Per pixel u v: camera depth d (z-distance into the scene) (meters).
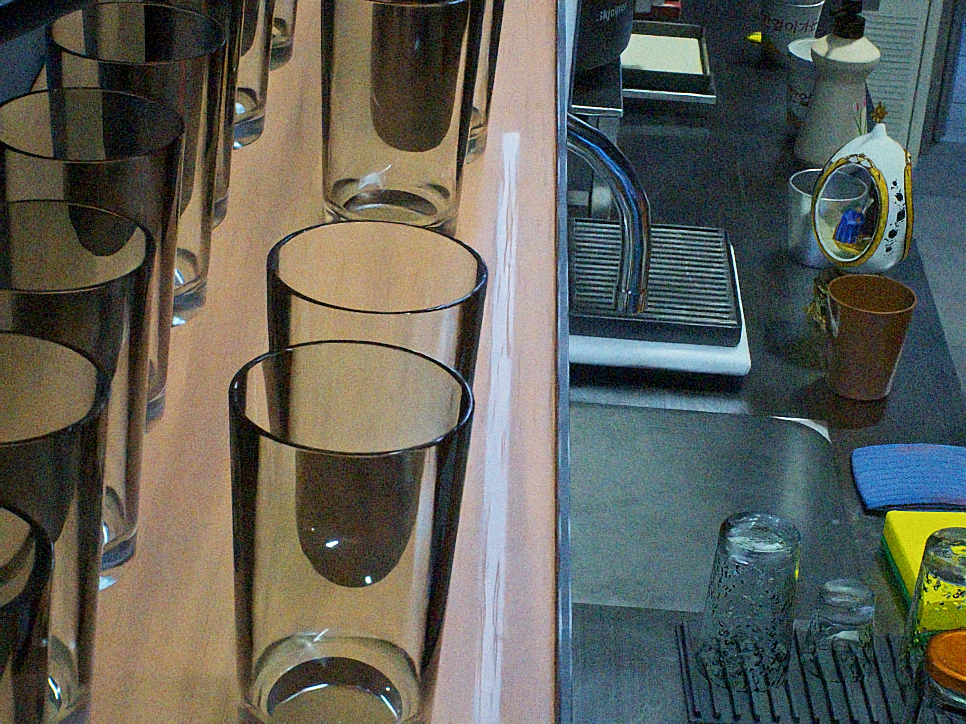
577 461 2.034
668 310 2.064
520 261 0.976
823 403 2.039
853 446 1.977
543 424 0.859
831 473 1.961
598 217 2.286
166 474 0.810
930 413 2.037
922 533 1.806
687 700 1.642
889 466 1.930
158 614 0.737
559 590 0.750
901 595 1.784
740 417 2.013
